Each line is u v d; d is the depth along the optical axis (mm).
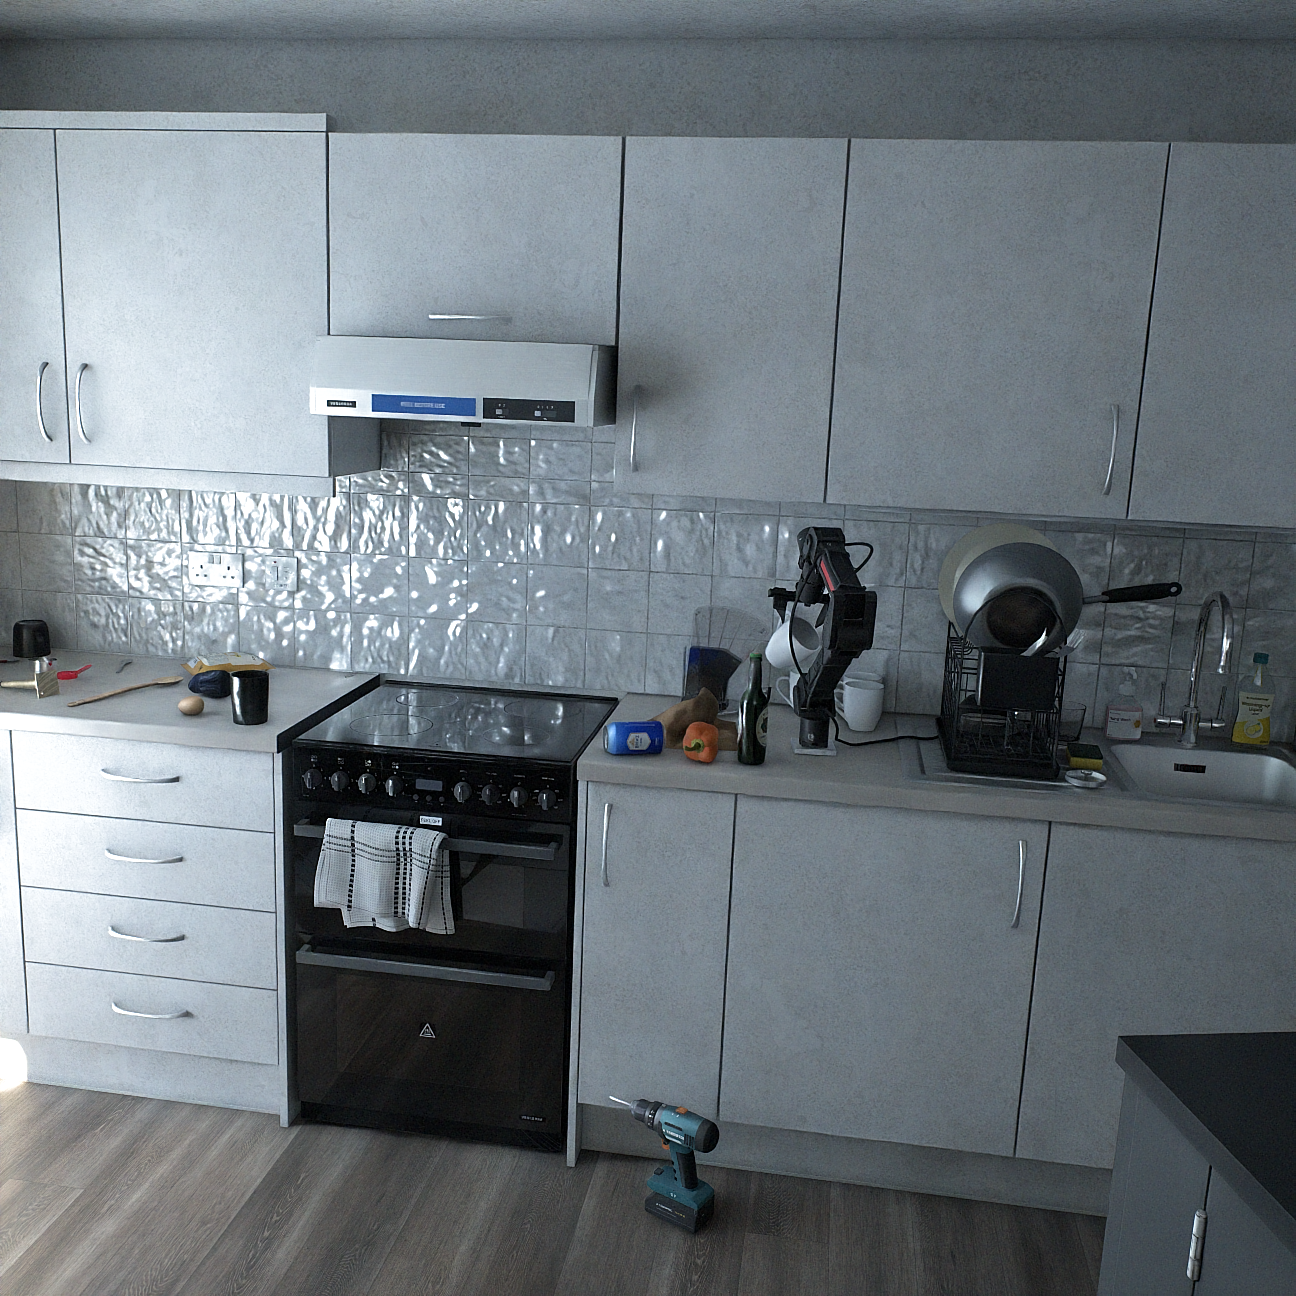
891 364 2559
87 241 2775
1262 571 2818
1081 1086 2507
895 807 2441
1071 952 2459
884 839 2475
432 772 2611
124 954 2794
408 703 2975
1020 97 2722
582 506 3031
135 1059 2900
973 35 2686
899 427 2580
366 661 3192
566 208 2602
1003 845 2441
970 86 2733
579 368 2536
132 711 2753
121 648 3292
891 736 2800
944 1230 2561
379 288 2693
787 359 2589
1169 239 2436
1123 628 2888
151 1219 2498
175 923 2759
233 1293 2306
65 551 3265
